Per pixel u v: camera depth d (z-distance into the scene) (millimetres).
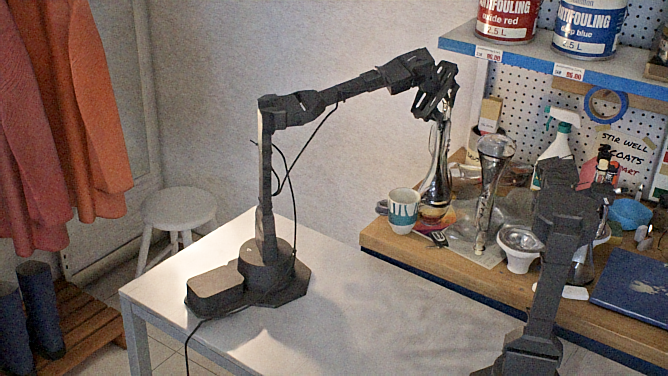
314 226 2725
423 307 1569
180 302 1555
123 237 3058
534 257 1559
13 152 1740
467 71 2090
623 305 1494
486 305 1616
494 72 2036
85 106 1883
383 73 1443
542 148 2046
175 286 1603
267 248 1540
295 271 1654
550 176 1276
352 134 2435
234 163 2842
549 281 1135
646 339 1432
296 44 2416
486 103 1928
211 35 2628
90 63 1863
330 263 1702
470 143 1986
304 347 1444
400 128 2310
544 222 1092
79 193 2084
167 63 2830
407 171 2364
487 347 1463
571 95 1934
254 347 1438
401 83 1434
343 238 2662
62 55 1892
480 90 2053
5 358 2276
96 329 2562
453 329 1509
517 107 2039
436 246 1686
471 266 1632
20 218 1916
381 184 2451
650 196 1854
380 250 1726
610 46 1652
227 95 2708
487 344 1471
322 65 2389
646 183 1914
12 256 2595
